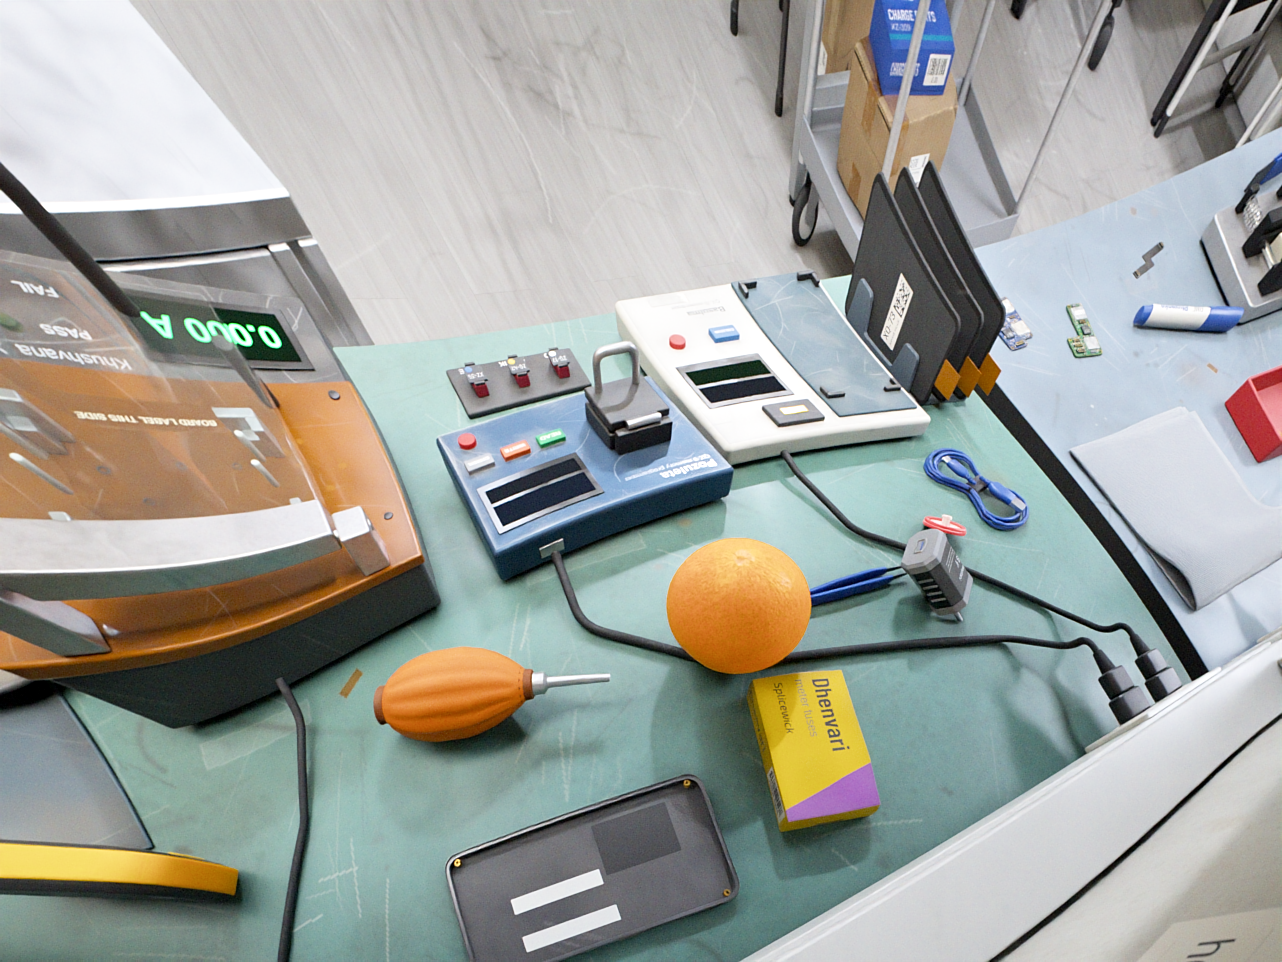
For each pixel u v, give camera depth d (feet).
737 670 0.968
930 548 1.051
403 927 0.902
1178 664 1.369
